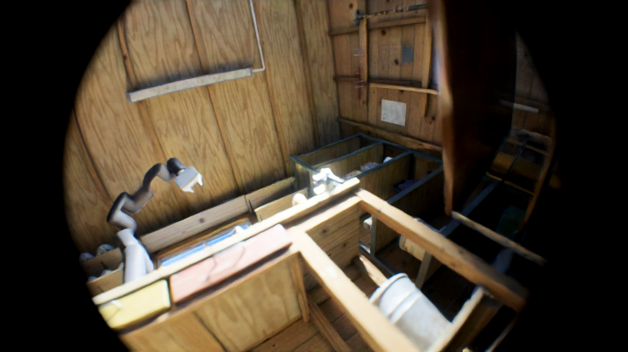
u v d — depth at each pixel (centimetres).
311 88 225.4
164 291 67.6
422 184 149.4
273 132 223.2
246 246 83.3
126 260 84.2
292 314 103.7
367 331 56.0
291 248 83.4
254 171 224.2
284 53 205.3
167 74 159.3
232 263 76.7
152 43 146.8
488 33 54.4
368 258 150.3
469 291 119.0
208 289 70.3
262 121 213.6
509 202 137.0
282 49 203.1
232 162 203.2
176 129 174.8
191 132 182.0
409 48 161.2
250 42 185.9
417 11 144.0
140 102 150.2
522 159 111.0
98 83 133.7
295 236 88.7
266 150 224.7
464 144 69.1
